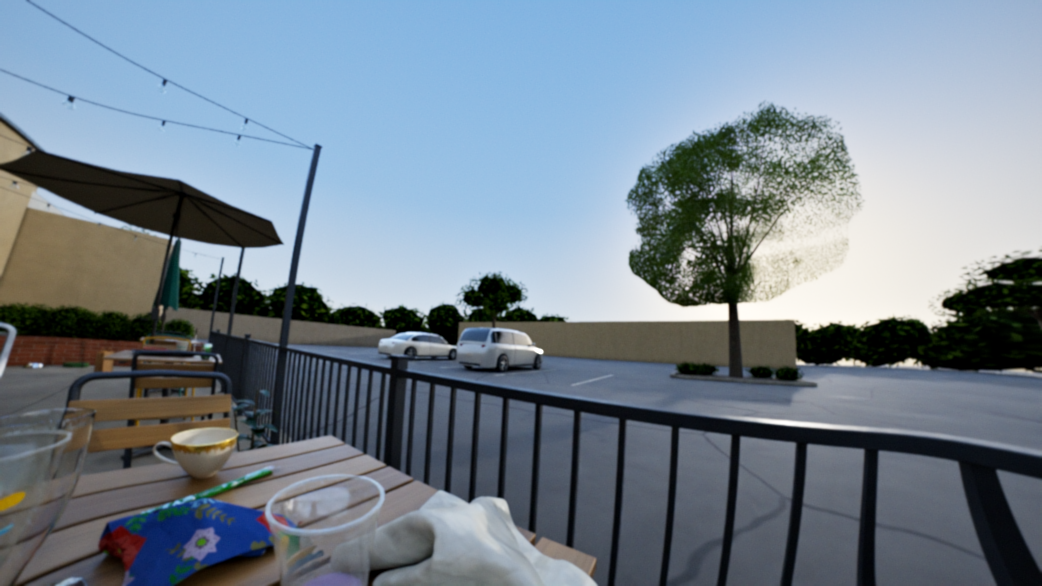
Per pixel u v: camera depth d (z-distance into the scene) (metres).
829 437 0.366
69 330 3.923
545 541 0.345
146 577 0.192
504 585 0.219
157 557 0.211
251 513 0.294
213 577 0.219
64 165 1.641
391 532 0.260
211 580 0.215
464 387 0.836
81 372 3.390
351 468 0.513
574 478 0.619
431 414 0.932
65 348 3.711
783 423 0.414
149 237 5.781
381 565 0.256
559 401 0.654
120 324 4.566
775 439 0.411
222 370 3.837
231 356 3.453
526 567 0.231
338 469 0.503
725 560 0.428
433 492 0.455
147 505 0.295
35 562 0.203
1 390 2.310
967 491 0.280
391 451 1.006
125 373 0.632
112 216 2.541
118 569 0.202
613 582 0.532
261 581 0.230
